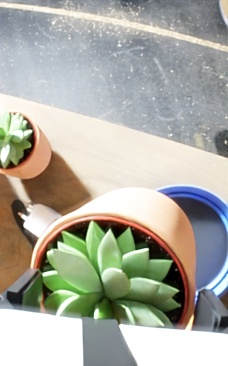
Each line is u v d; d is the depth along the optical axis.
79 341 0.089
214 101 1.431
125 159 0.550
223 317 0.132
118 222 0.177
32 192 0.562
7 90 1.583
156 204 0.204
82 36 1.582
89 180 0.552
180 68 1.481
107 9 1.595
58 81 1.552
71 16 1.616
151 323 0.157
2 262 0.547
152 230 0.167
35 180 0.565
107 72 1.526
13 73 1.597
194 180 0.529
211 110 1.426
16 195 0.565
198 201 0.518
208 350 0.090
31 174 0.521
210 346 0.094
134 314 0.165
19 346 0.081
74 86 1.535
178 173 0.534
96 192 0.547
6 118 0.449
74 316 0.163
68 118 0.577
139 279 0.160
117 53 1.538
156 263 0.170
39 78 1.570
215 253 0.499
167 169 0.538
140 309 0.161
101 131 0.565
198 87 1.453
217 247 0.500
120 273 0.155
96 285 0.170
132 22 1.562
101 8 1.601
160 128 1.442
